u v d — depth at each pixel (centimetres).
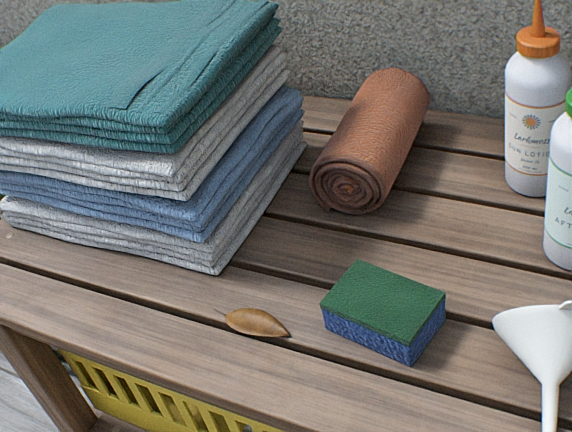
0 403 130.4
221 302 69.5
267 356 63.4
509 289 61.0
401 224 70.2
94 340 70.5
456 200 71.7
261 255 72.5
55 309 75.2
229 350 65.0
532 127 61.9
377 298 59.9
